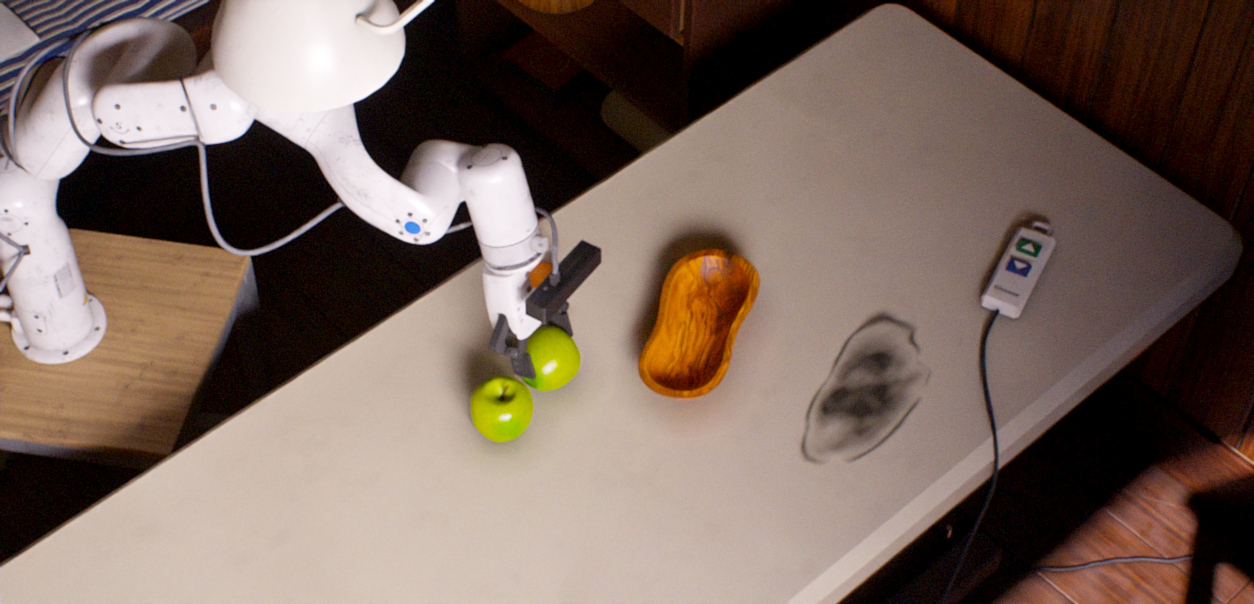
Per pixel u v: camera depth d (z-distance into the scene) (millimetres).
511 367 2496
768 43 3185
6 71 3214
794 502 2363
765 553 2314
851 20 3190
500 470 2390
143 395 2575
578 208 2680
